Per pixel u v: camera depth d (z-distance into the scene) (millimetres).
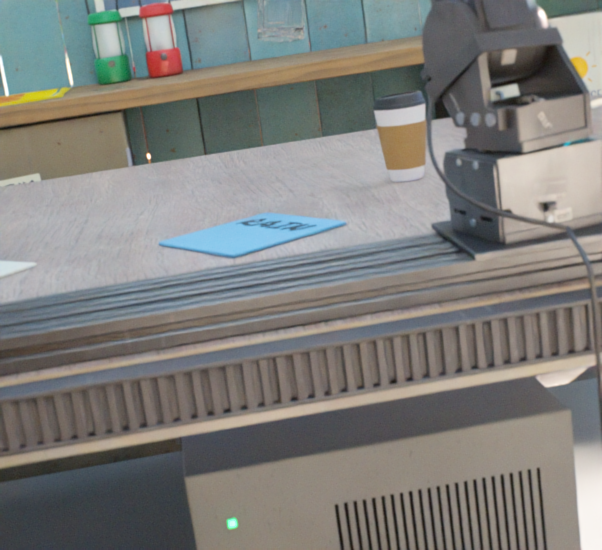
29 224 1509
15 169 2145
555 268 878
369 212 1263
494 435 1188
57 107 2116
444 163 937
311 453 1173
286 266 941
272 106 2585
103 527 1764
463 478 1195
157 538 1701
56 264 1224
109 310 871
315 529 1188
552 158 874
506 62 896
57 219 1517
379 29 2580
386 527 1197
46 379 833
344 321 861
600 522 1559
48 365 847
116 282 1099
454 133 1794
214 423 870
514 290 879
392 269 872
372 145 1791
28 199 1740
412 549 1206
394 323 848
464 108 904
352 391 835
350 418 1253
